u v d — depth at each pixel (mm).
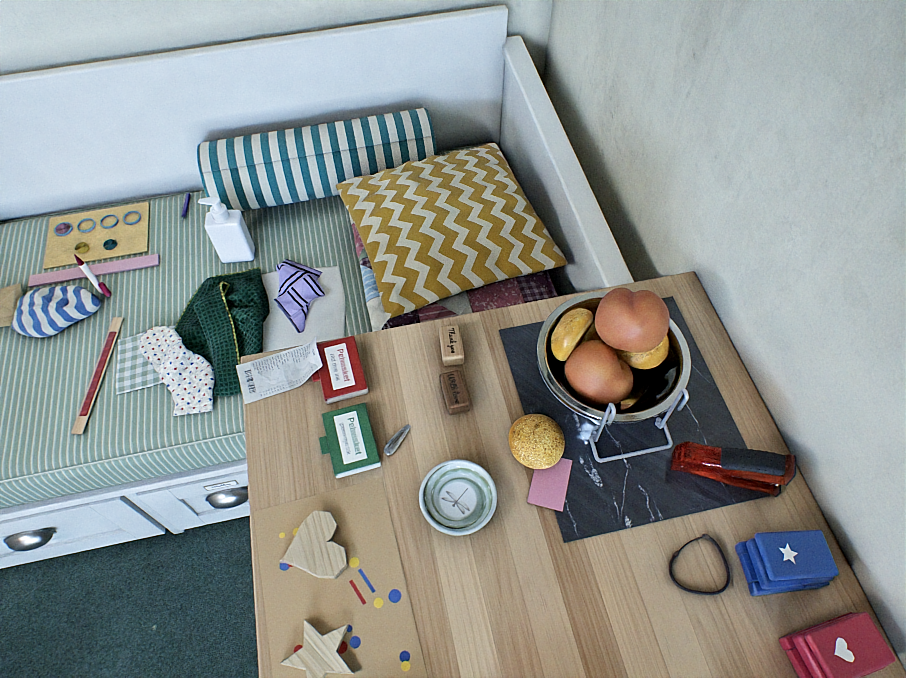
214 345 1284
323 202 1518
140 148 1445
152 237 1469
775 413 880
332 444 856
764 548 726
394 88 1456
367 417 876
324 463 861
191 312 1355
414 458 863
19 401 1256
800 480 840
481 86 1501
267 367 939
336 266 1416
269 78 1372
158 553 1536
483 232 1185
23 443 1210
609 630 750
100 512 1345
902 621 716
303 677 728
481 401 906
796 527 808
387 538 807
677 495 829
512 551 798
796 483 838
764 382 892
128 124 1390
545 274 1254
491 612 762
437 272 1159
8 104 1297
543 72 1558
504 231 1196
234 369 1254
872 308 672
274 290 1385
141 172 1497
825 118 686
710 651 737
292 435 883
